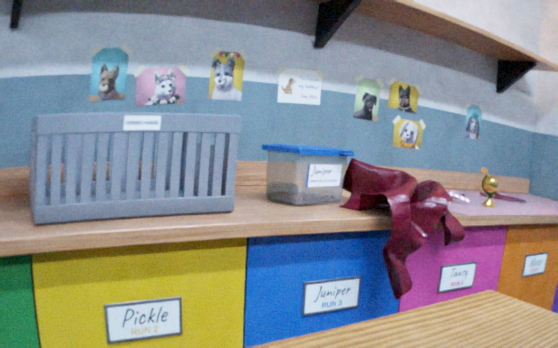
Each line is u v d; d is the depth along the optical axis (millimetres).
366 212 1117
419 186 1236
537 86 2134
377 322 800
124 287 802
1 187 962
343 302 1106
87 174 753
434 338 754
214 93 1268
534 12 2003
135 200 823
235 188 1314
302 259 1014
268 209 1036
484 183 1468
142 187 826
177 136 842
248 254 937
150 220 831
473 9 1757
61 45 968
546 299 1700
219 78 1263
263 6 1269
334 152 1125
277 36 1326
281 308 1015
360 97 1557
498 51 1731
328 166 1130
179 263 856
